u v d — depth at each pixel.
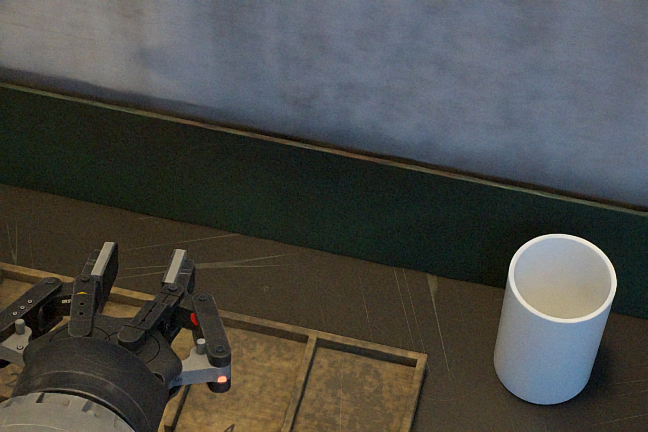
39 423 0.719
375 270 1.193
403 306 1.174
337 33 1.043
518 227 1.121
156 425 0.801
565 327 1.042
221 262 1.195
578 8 0.973
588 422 1.120
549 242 1.081
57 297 0.881
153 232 1.210
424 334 1.160
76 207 1.223
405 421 1.095
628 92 1.021
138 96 1.147
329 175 1.126
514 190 1.089
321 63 1.070
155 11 1.069
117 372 0.784
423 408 1.124
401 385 1.126
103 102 1.162
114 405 0.766
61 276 1.161
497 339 1.122
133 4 1.069
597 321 1.050
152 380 0.803
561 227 1.109
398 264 1.192
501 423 1.118
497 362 1.130
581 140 1.068
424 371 1.134
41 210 1.221
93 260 0.912
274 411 1.112
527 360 1.087
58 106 1.139
